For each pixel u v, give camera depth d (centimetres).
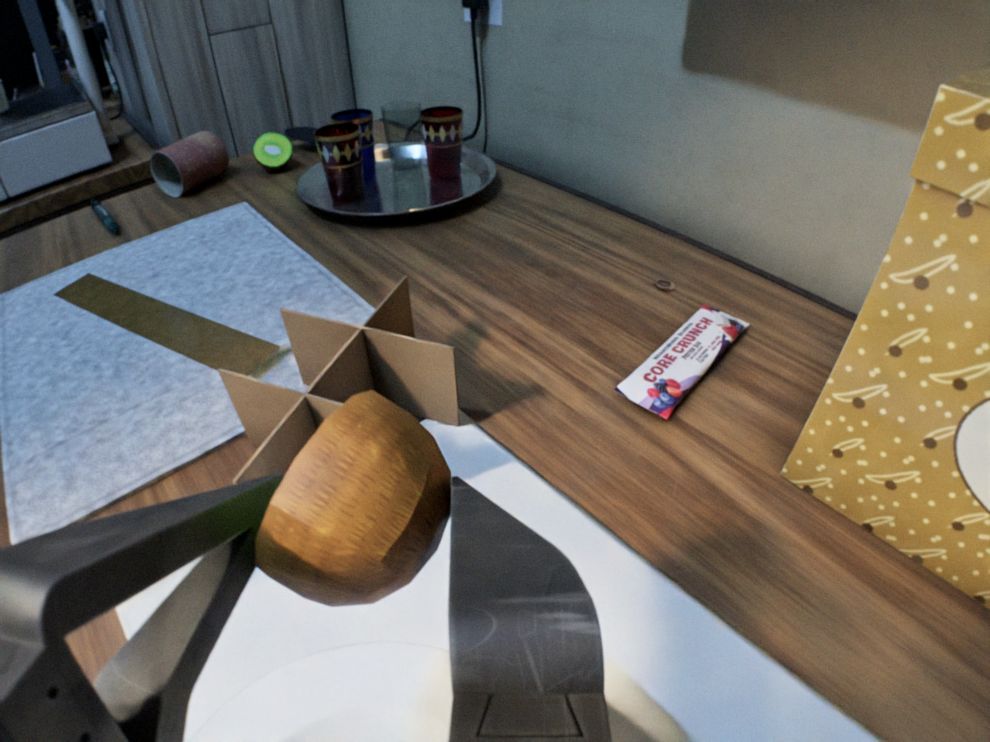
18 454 34.9
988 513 24.1
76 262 58.1
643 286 51.3
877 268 46.6
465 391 40.5
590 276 52.7
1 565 7.0
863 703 23.0
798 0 41.0
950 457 24.7
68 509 31.4
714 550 30.1
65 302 50.6
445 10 74.9
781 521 31.4
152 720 8.9
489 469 34.8
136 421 37.6
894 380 25.6
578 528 31.4
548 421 38.1
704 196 57.8
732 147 52.6
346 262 55.4
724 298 49.8
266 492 13.2
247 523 12.4
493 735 5.9
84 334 46.1
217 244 58.6
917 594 27.1
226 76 87.9
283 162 75.2
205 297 50.2
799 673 24.5
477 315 47.8
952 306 21.9
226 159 74.2
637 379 39.3
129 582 8.5
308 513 11.3
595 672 6.4
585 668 6.4
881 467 28.1
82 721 7.1
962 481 24.6
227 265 54.8
